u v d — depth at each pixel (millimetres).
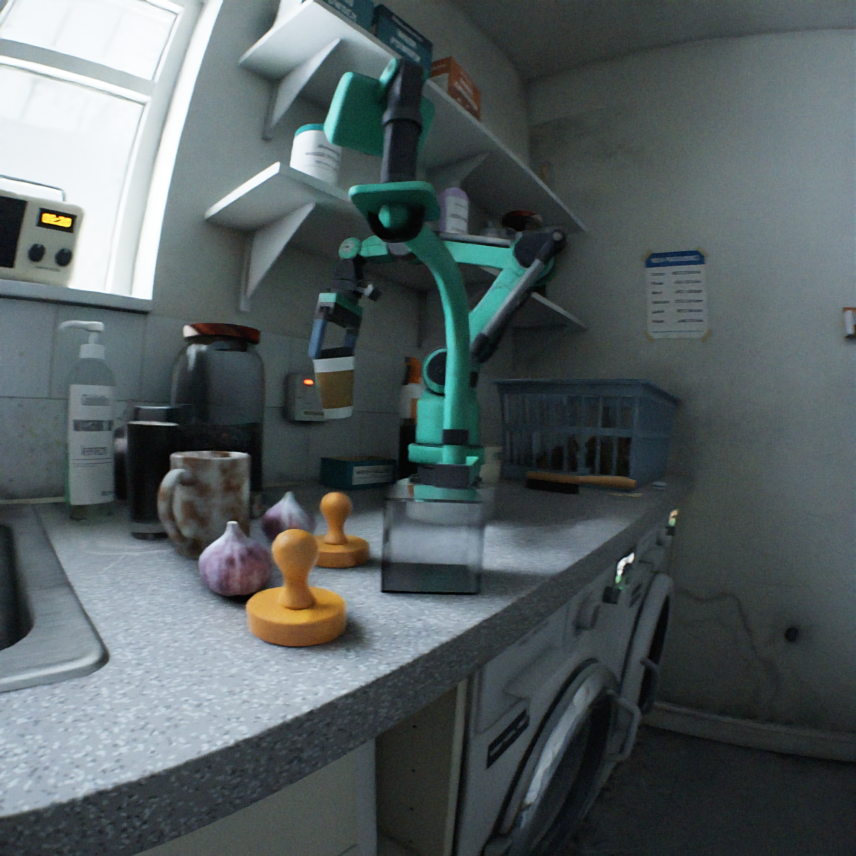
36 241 508
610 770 1125
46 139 562
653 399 1040
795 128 1043
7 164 515
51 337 530
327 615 269
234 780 158
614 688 713
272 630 254
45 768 111
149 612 271
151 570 350
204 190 705
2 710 131
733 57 1127
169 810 132
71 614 234
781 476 1174
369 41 669
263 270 752
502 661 444
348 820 267
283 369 875
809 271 1089
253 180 608
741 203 1206
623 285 1487
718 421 1303
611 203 1494
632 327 1475
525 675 477
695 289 1330
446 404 515
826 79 926
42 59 484
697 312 1331
